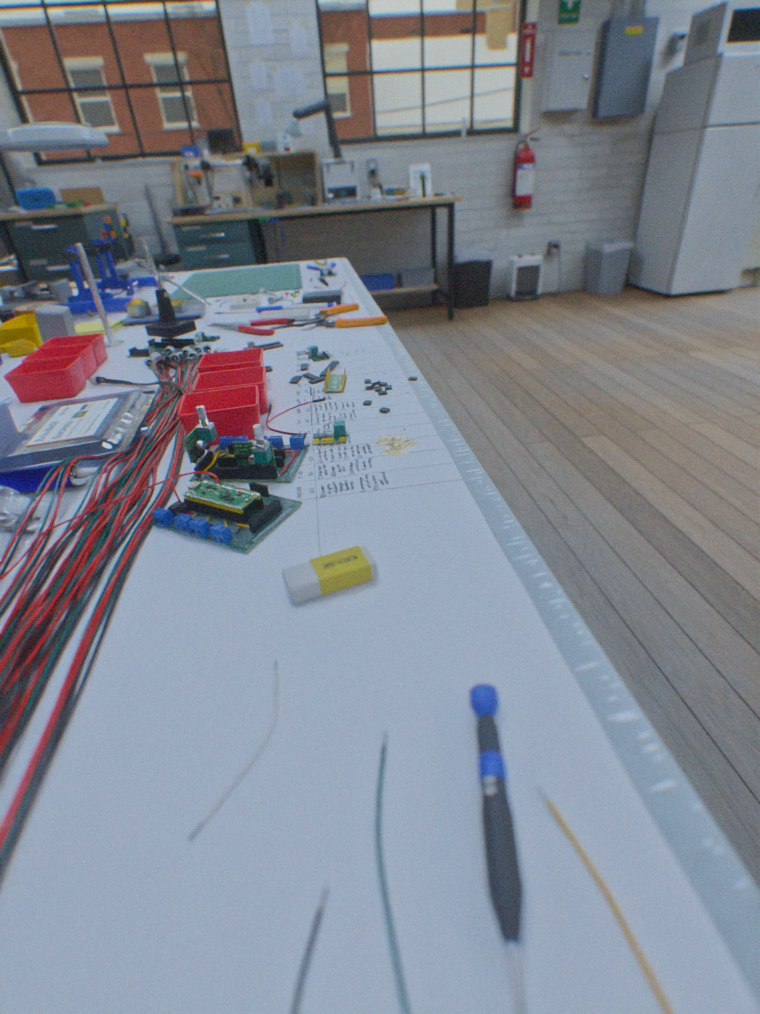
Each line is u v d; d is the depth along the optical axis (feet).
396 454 1.357
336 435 1.451
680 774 0.609
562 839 0.559
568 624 0.818
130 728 0.710
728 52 10.422
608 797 0.593
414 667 0.767
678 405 7.476
